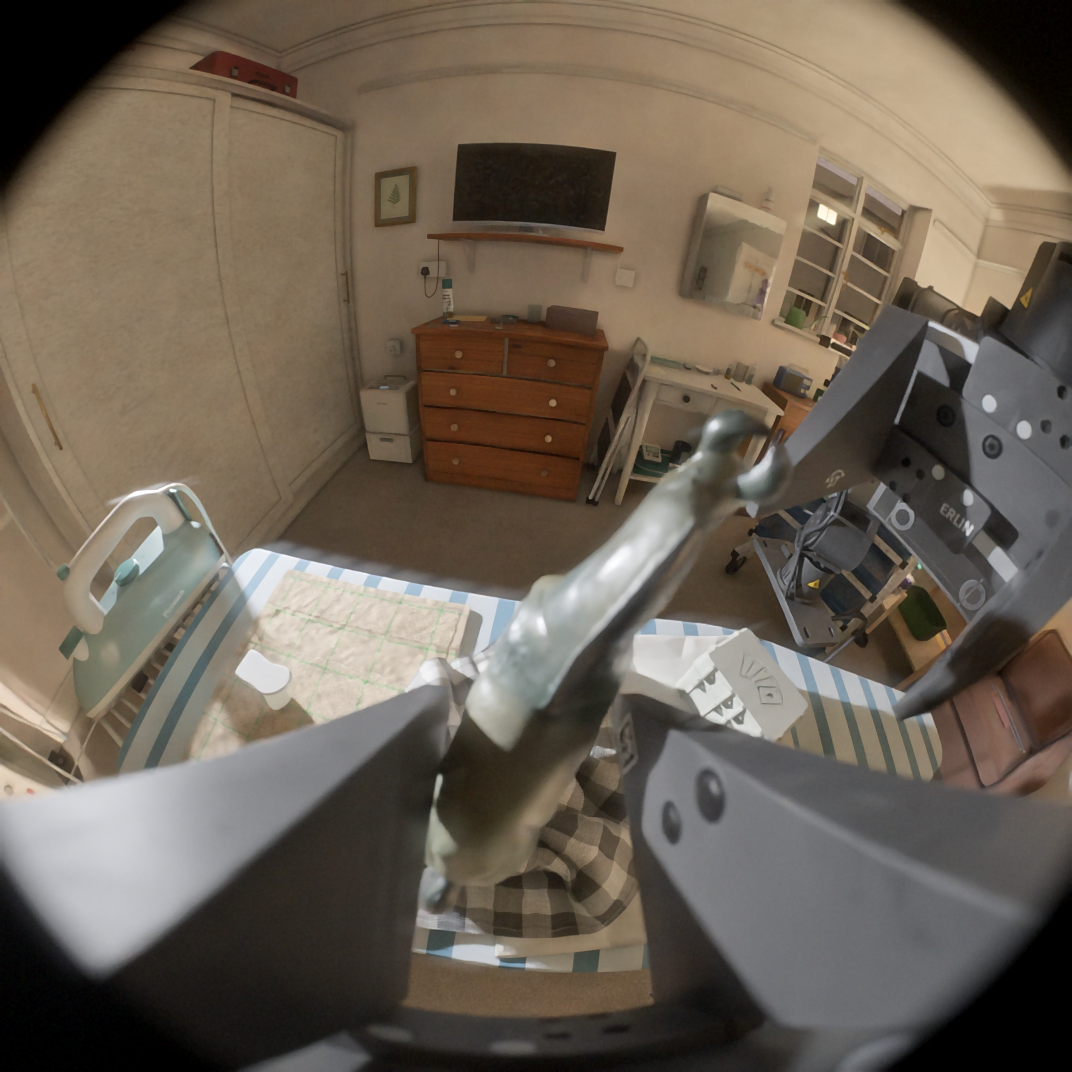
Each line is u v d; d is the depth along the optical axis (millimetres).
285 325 1216
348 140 950
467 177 1077
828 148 781
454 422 1672
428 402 1608
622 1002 374
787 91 579
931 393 72
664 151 998
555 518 1805
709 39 473
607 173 1030
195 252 592
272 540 1430
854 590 1207
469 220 1225
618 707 83
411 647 300
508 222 1228
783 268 1272
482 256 1468
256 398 1150
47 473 325
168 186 350
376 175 1120
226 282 779
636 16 444
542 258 1460
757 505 102
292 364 1354
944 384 71
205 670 235
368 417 1842
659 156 1021
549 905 153
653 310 1577
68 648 131
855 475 106
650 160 1044
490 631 328
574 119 937
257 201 735
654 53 610
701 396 1477
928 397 74
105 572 627
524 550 1613
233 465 1108
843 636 1181
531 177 1073
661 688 296
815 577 350
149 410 650
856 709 272
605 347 1344
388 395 1743
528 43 629
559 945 133
